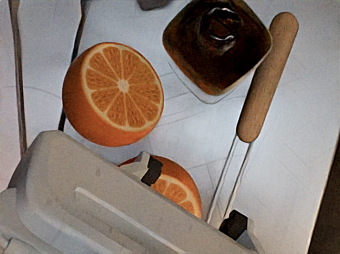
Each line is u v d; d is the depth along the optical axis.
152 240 0.432
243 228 0.508
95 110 0.783
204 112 0.875
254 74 0.861
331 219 1.763
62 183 0.419
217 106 0.875
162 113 0.876
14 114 0.879
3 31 0.881
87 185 0.430
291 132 0.873
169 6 0.878
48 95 0.879
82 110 0.787
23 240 0.394
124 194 0.444
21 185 0.414
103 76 0.804
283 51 0.858
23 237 0.394
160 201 0.458
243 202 0.872
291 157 0.872
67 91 0.799
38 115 0.878
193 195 0.802
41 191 0.405
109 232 0.411
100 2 0.880
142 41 0.878
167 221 0.448
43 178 0.413
